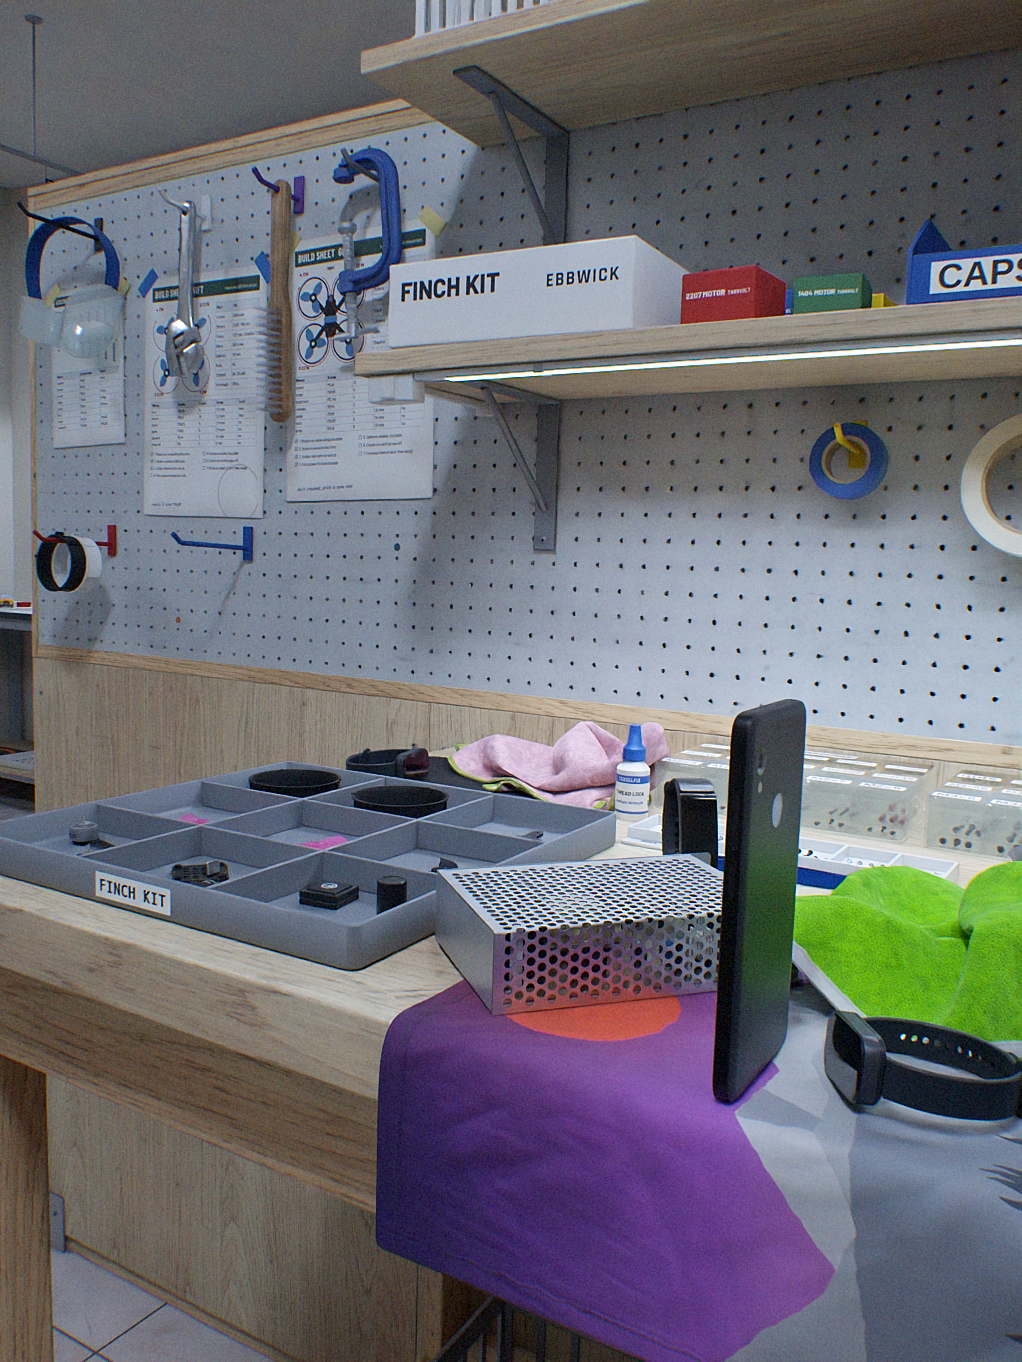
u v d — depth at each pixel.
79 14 3.172
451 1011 0.486
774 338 0.791
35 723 1.587
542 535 1.124
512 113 1.028
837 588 0.979
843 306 0.799
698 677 1.054
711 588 1.040
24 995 0.662
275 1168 0.561
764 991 0.427
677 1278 0.407
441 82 0.974
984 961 0.461
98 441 1.471
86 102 3.813
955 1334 0.355
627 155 1.052
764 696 1.021
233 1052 0.571
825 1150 0.381
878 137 0.933
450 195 1.159
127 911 0.611
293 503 1.302
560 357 0.881
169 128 4.038
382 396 0.974
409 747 1.238
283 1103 0.555
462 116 1.049
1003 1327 0.347
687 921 0.510
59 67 3.533
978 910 0.500
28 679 4.960
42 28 3.264
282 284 1.239
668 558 1.061
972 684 0.926
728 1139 0.395
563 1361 1.190
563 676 1.130
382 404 0.996
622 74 0.946
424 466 1.199
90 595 1.505
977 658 0.923
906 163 0.923
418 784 0.869
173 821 0.728
